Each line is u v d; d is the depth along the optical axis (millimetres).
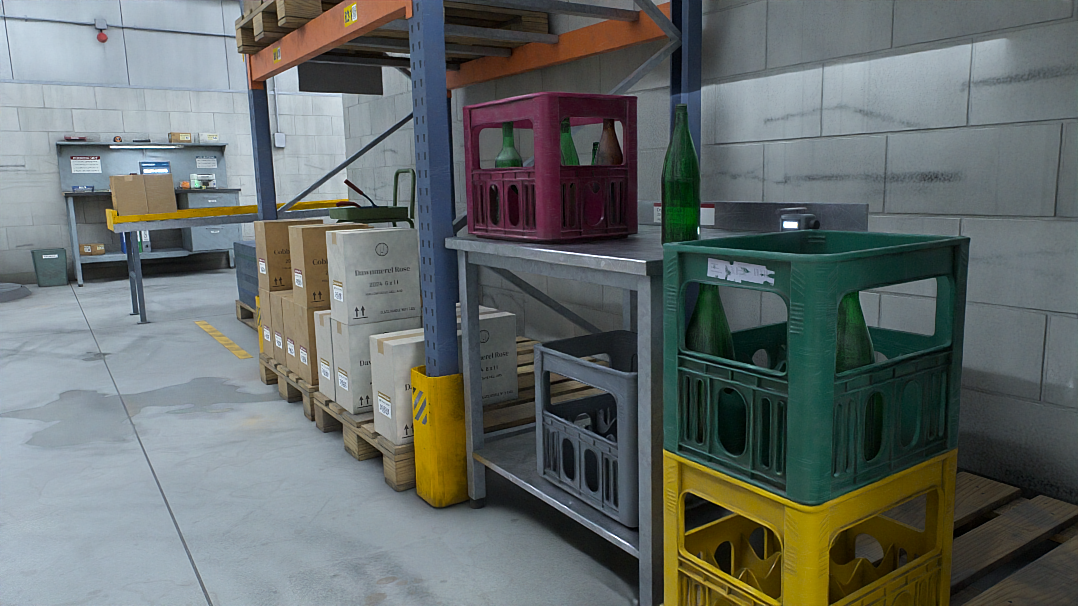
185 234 8302
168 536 2118
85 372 4025
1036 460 1981
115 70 8027
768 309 2653
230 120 8692
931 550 1314
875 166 2264
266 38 3175
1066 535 1748
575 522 2130
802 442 1043
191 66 8413
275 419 3133
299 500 2328
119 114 8090
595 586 1798
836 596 1262
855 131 2307
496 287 4245
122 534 2139
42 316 5827
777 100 2531
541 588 1795
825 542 1071
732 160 2718
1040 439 1968
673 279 1214
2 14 7468
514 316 2781
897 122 2194
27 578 1918
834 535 1087
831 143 2379
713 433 1193
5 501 2393
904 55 2158
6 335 5106
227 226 8177
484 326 2717
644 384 1522
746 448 1136
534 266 1835
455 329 2230
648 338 1497
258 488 2429
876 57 2227
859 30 2263
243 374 3889
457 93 4378
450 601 1751
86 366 4159
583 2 3330
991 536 1702
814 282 1004
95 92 7951
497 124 2134
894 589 1205
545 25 3490
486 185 2020
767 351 1409
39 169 7763
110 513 2279
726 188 2755
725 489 1185
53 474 2604
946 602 1292
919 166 2154
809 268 1004
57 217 7892
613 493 1721
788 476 1069
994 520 1778
